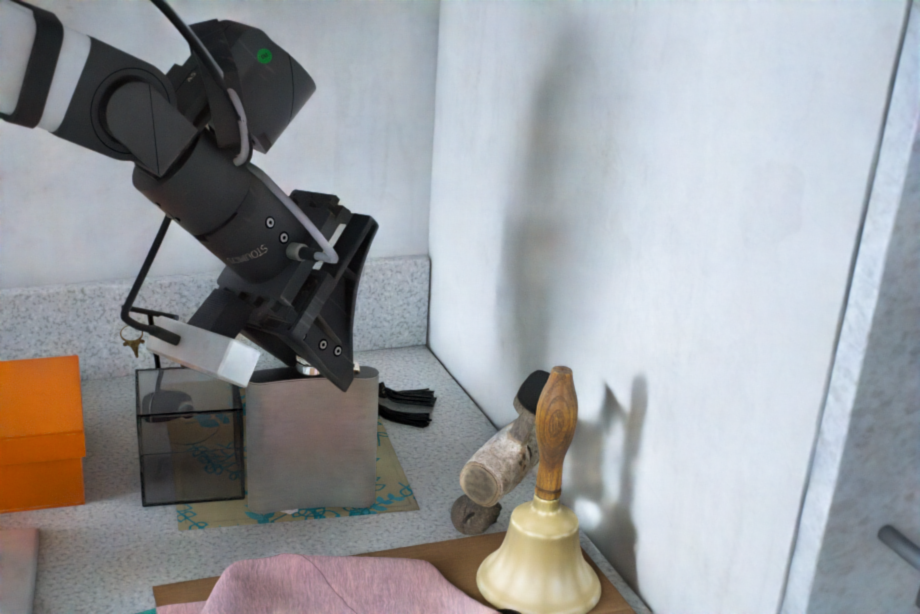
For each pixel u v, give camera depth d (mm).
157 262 1042
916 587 634
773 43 588
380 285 1098
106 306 1027
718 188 647
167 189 699
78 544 818
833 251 561
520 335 926
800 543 612
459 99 998
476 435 976
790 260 593
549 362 880
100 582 778
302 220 721
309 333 778
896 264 535
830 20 546
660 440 735
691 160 669
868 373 558
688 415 701
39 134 966
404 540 832
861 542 606
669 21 676
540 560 744
